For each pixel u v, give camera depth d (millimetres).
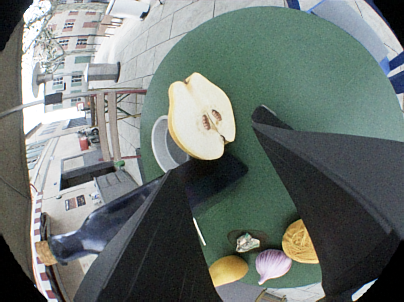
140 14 1387
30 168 2060
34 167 2277
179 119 121
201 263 51
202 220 261
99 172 3903
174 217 57
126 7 1125
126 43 2064
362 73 55
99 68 2050
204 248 286
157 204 53
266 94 138
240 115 166
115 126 659
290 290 708
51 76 1279
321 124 104
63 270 534
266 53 124
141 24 1586
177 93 121
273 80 129
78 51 6130
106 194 2072
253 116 148
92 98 1032
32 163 2499
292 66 110
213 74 178
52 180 2270
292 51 104
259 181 165
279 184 147
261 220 170
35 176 1943
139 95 1845
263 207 165
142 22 1559
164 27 1228
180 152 245
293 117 124
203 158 135
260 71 135
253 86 146
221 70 168
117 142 687
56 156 3461
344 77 73
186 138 124
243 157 174
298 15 80
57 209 1579
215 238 247
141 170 1189
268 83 133
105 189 2189
